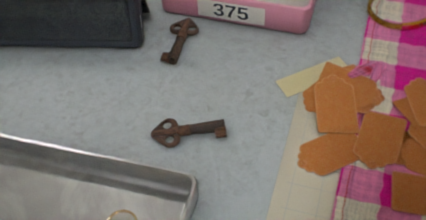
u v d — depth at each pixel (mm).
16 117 413
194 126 387
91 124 404
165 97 418
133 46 446
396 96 404
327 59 435
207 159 379
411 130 378
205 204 356
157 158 381
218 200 357
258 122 397
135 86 427
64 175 372
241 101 411
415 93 402
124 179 366
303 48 444
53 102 421
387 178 359
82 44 449
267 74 427
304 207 350
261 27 460
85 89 428
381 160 365
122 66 442
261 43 450
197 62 440
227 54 444
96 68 442
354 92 401
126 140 393
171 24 472
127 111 411
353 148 375
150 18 478
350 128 385
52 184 367
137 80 431
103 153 387
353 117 389
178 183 355
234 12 455
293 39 451
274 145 383
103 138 395
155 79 431
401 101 397
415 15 460
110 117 408
